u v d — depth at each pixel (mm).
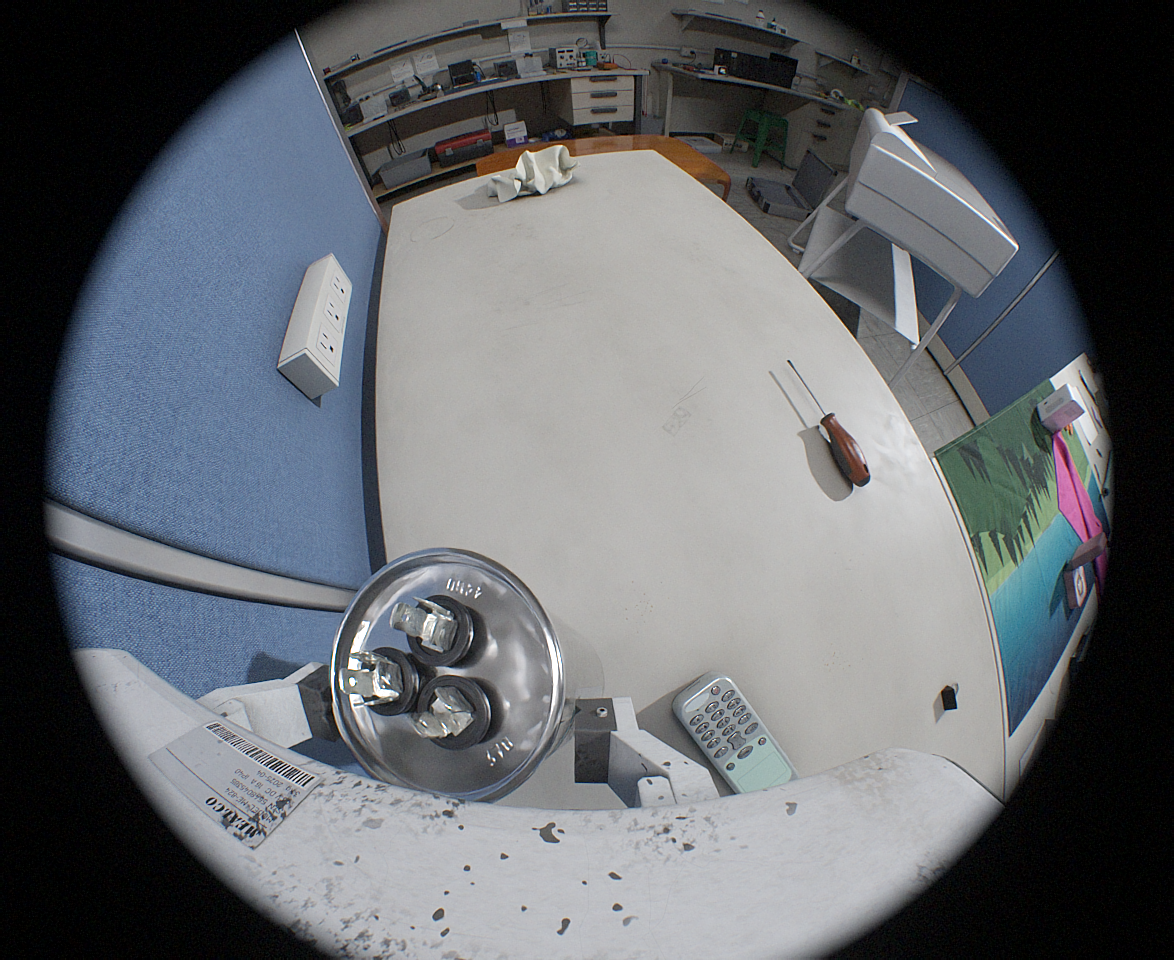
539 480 303
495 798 56
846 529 270
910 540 259
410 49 1038
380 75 1136
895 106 624
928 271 1027
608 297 378
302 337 225
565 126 1944
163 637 81
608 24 1152
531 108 1740
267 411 202
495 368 349
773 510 281
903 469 285
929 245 508
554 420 323
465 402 337
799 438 304
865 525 269
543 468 307
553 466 307
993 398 914
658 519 285
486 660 78
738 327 355
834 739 206
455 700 63
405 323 388
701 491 291
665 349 346
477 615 84
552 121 1881
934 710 195
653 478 298
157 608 83
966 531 253
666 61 1395
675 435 311
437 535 291
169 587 95
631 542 280
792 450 300
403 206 528
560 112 1619
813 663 233
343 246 364
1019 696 166
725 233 427
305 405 255
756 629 248
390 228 495
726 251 409
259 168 169
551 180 466
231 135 116
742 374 332
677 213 449
